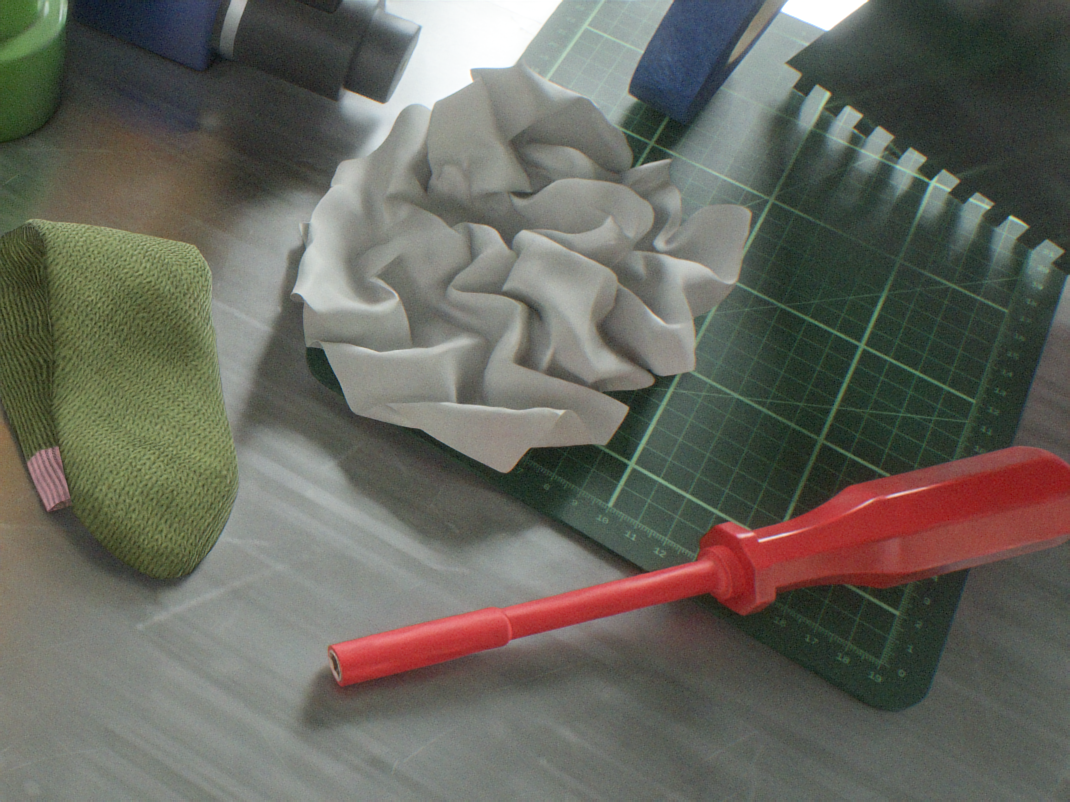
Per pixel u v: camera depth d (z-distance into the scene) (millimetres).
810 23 531
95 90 502
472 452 400
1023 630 383
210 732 360
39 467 399
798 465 411
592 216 420
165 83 506
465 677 371
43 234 413
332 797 350
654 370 410
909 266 459
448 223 462
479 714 365
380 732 361
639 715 366
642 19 530
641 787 354
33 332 419
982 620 385
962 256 462
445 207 464
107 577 386
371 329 417
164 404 402
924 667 373
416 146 453
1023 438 422
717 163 485
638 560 390
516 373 402
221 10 481
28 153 483
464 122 428
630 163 469
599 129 447
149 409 400
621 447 413
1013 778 358
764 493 405
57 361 400
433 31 527
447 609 383
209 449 394
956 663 377
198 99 501
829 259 460
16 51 450
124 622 378
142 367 407
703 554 377
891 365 434
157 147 486
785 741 362
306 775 354
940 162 475
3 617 378
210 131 491
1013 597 389
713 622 382
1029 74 435
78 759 355
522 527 399
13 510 398
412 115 462
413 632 363
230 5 478
